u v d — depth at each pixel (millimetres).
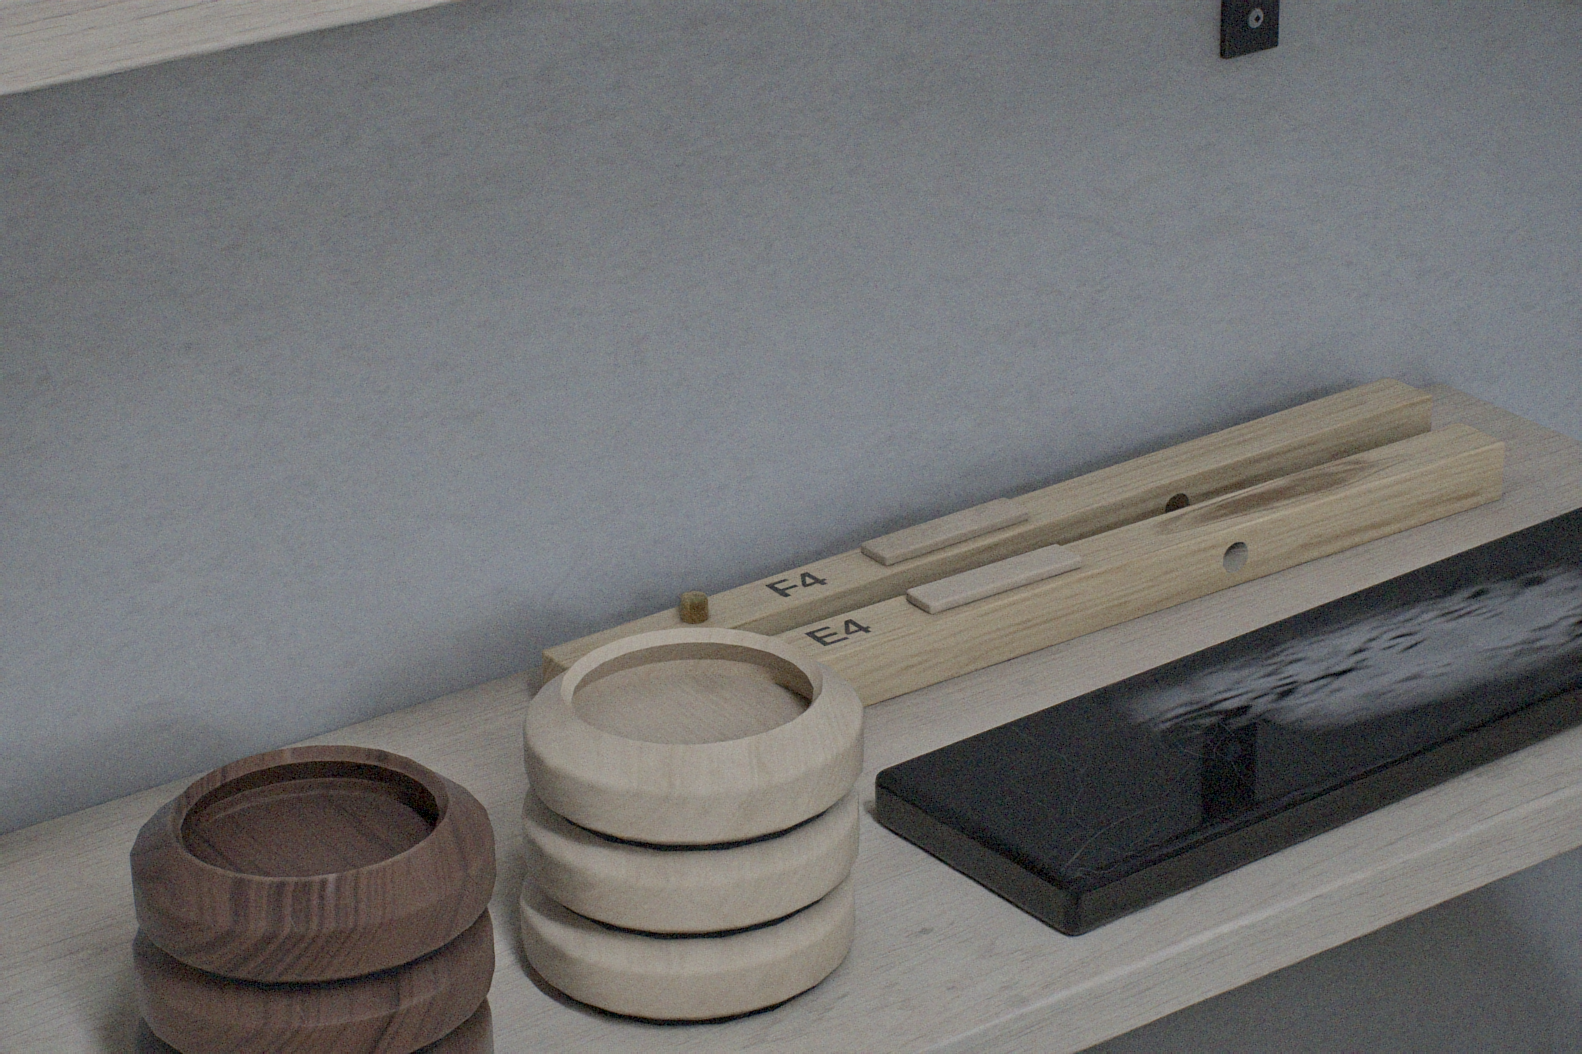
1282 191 1346
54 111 1061
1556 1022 1600
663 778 990
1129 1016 1050
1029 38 1255
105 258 1085
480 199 1152
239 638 1155
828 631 1189
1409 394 1354
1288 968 1488
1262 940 1072
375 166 1127
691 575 1248
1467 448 1309
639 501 1226
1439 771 1129
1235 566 1260
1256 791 1095
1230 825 1081
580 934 1020
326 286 1131
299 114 1106
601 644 1184
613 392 1205
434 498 1179
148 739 1148
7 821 1129
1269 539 1265
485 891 963
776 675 1057
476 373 1172
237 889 935
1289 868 1091
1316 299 1373
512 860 1105
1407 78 1363
